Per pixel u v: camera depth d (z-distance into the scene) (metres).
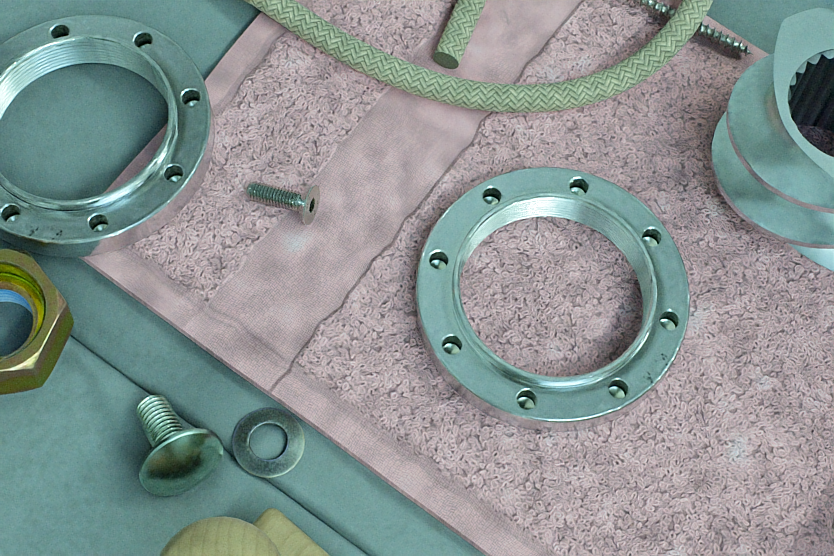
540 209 0.480
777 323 0.476
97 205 0.470
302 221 0.483
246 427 0.460
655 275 0.465
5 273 0.465
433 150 0.494
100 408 0.462
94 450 0.457
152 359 0.469
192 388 0.466
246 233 0.480
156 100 0.502
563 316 0.475
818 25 0.464
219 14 0.515
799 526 0.453
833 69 0.470
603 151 0.496
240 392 0.466
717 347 0.472
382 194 0.487
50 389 0.464
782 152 0.452
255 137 0.493
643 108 0.503
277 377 0.463
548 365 0.468
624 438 0.460
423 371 0.466
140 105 0.501
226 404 0.464
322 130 0.495
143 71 0.496
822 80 0.477
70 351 0.469
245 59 0.503
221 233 0.480
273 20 0.509
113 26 0.498
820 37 0.462
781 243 0.486
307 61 0.504
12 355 0.449
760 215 0.471
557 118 0.500
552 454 0.457
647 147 0.498
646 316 0.462
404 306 0.473
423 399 0.462
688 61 0.510
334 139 0.494
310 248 0.479
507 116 0.500
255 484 0.455
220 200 0.484
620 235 0.476
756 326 0.476
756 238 0.487
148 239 0.478
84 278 0.478
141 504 0.452
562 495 0.453
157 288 0.472
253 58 0.504
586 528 0.450
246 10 0.516
